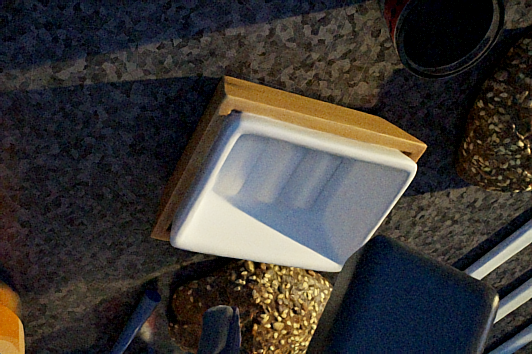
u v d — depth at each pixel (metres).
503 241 0.545
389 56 0.408
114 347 0.503
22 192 0.407
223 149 0.357
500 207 0.524
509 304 0.597
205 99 0.396
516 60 0.414
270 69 0.394
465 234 0.535
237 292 0.473
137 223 0.445
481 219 0.527
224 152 0.358
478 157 0.447
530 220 0.538
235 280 0.474
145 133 0.401
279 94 0.390
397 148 0.404
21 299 0.463
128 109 0.388
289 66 0.395
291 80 0.402
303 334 0.498
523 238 0.542
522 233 0.538
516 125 0.425
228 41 0.375
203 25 0.366
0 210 0.411
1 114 0.371
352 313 0.119
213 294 0.479
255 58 0.387
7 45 0.347
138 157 0.411
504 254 0.549
